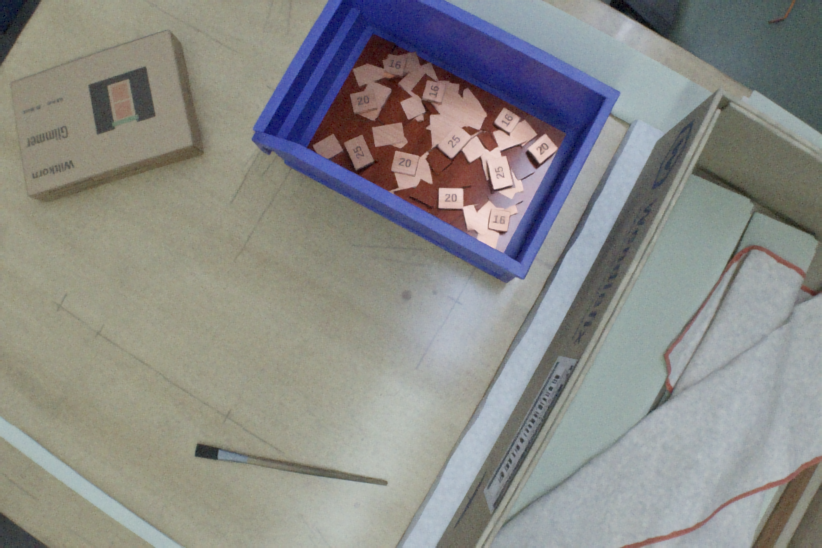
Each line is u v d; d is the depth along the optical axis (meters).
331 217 0.695
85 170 0.664
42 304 0.690
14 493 0.676
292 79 0.626
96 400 0.683
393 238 0.694
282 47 0.708
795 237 0.629
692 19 1.058
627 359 0.627
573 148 0.692
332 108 0.680
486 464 0.625
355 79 0.682
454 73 0.698
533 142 0.678
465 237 0.568
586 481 0.603
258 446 0.680
